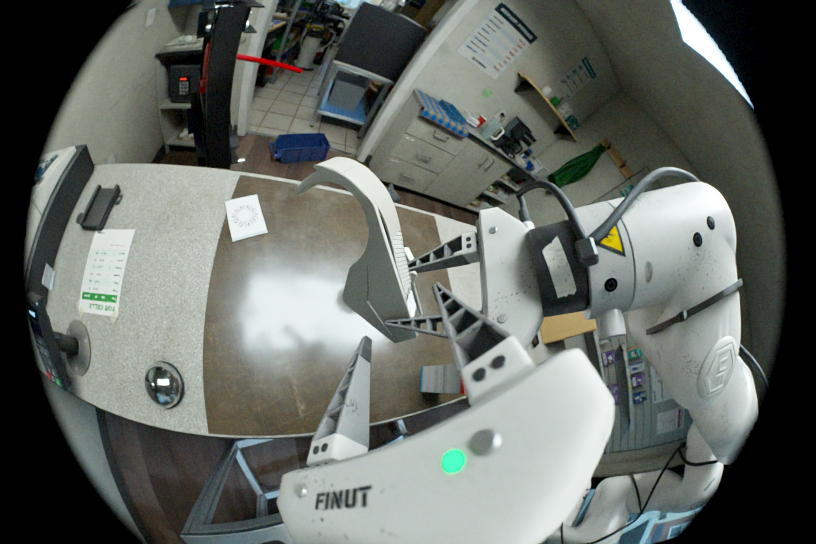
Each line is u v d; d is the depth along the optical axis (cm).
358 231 57.0
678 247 6.1
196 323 29.1
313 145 180.2
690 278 5.8
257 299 37.6
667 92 47.4
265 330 36.3
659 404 82.0
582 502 17.5
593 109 147.1
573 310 11.5
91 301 13.5
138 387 16.7
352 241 54.8
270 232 44.1
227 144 57.7
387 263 16.5
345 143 207.1
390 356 47.6
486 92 147.3
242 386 29.7
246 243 40.2
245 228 40.8
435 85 141.5
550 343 87.2
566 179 178.2
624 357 116.4
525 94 146.1
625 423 103.9
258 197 45.3
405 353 49.8
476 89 145.2
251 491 61.7
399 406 43.4
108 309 16.7
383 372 45.2
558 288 10.9
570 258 10.5
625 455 89.8
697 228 5.1
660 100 62.6
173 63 51.4
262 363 33.5
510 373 5.1
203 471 52.5
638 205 8.1
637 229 7.8
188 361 25.6
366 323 48.0
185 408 21.6
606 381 133.6
